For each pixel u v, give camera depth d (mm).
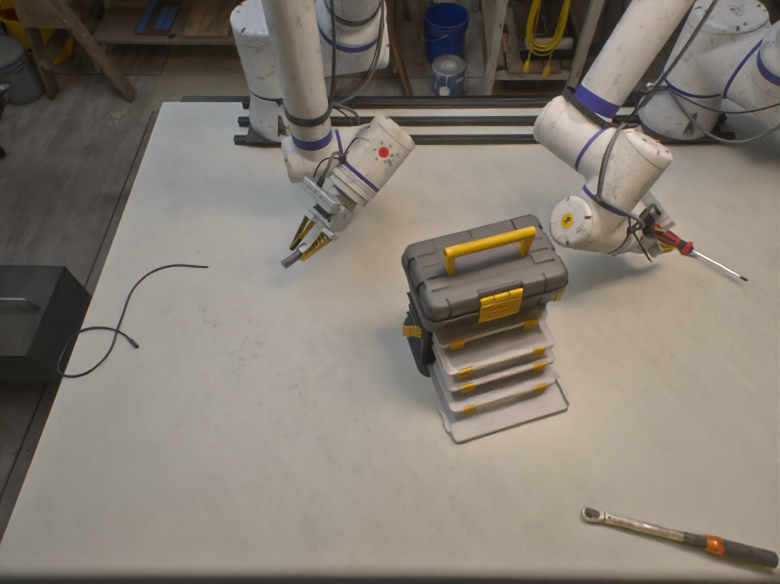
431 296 895
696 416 1039
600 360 1103
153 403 1062
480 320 939
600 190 966
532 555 912
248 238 1281
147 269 1235
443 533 931
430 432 1025
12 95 2749
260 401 1062
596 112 977
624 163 943
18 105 2800
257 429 1032
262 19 1220
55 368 1796
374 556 913
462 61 2671
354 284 1208
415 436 1022
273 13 872
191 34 2662
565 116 1008
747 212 1309
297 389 1075
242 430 1031
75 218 2392
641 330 1139
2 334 1696
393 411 1048
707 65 1249
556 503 956
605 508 951
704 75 1271
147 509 957
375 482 977
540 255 938
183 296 1195
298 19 881
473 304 897
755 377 1081
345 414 1046
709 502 955
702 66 1260
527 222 978
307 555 914
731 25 1188
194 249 1265
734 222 1293
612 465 990
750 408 1046
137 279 1220
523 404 1052
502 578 197
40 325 1720
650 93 965
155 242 1277
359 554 914
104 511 956
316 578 197
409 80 2891
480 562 906
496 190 1356
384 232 1287
